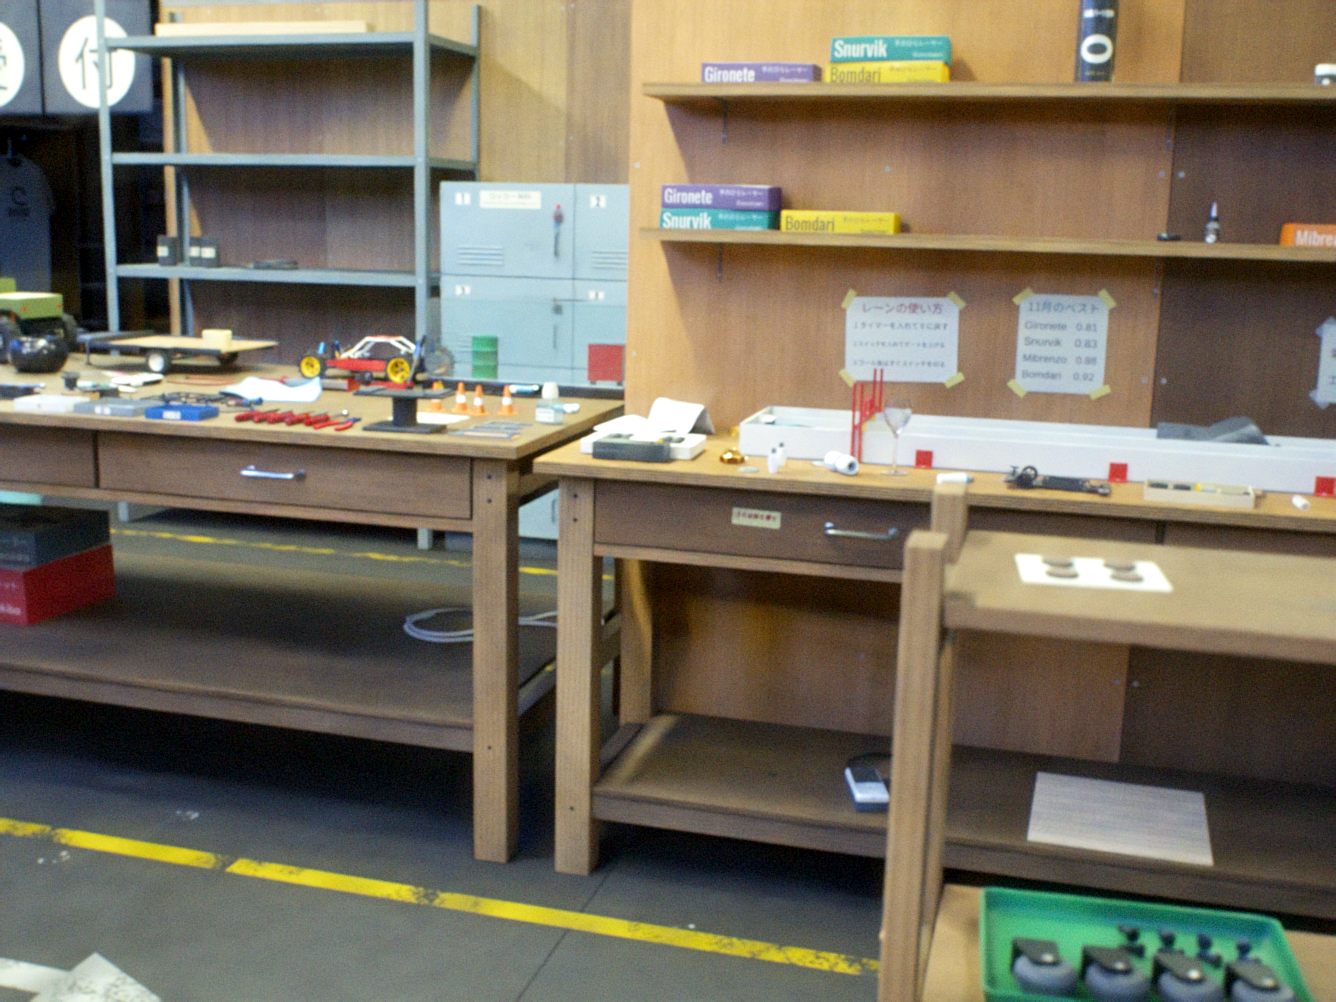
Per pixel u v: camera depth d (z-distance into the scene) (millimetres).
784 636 2736
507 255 4483
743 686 2777
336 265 5140
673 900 2353
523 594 3272
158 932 2202
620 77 4736
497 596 2382
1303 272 2373
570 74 4780
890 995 898
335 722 2524
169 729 3063
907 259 2546
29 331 3361
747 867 2480
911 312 2559
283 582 3324
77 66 5230
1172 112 2383
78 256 7422
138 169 7827
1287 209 2362
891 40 2375
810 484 2166
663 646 2808
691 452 2317
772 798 2377
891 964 894
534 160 4868
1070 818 2311
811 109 2544
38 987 2034
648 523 2284
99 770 2830
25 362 3086
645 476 2235
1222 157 2375
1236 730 2538
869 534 2156
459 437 2347
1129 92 2276
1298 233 2257
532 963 2143
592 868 2453
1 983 2041
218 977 2078
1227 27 2337
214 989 2046
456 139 4930
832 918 2304
